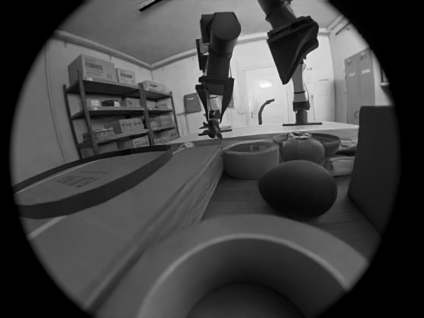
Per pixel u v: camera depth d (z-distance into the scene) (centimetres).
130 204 9.3
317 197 8.8
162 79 328.4
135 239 6.3
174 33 213.9
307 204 9.1
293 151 20.9
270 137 48.6
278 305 5.4
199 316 5.6
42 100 110.0
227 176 24.5
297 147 20.5
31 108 98.2
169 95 318.8
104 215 8.1
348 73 137.5
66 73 135.2
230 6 157.4
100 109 148.5
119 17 138.3
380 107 7.0
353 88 135.5
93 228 6.8
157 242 7.7
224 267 6.9
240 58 264.6
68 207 8.0
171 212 9.3
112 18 135.1
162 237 8.2
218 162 24.3
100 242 5.7
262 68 259.1
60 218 7.6
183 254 5.7
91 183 15.0
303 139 22.7
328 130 41.2
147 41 220.3
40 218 7.2
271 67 253.1
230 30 19.7
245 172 21.6
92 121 183.3
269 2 17.4
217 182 22.1
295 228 5.9
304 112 56.9
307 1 127.5
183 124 351.4
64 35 111.1
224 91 26.5
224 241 6.3
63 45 120.8
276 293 6.1
